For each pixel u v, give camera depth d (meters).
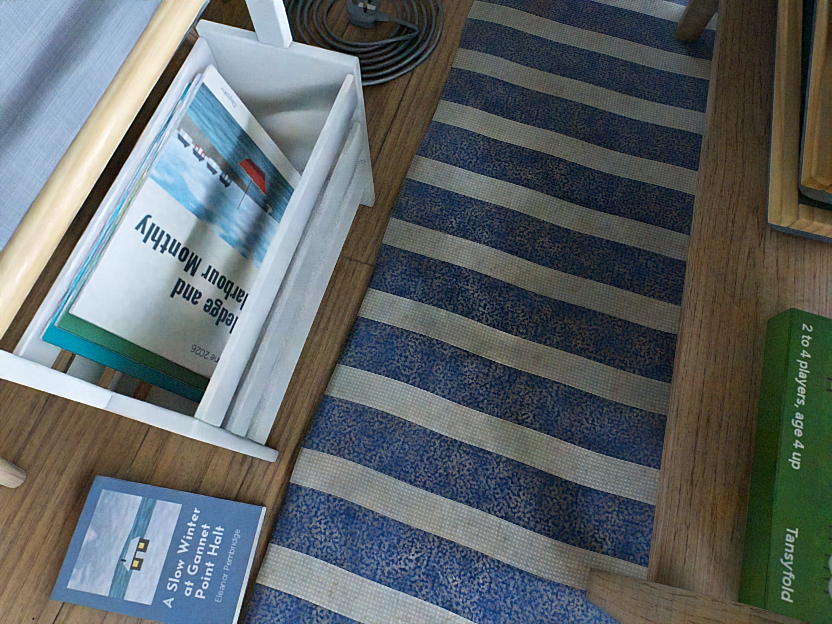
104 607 0.558
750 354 0.522
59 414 0.650
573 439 0.639
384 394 0.654
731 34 0.668
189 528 0.585
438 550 0.595
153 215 0.494
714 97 0.634
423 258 0.719
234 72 0.571
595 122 0.804
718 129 0.617
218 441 0.441
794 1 0.610
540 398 0.656
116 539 0.581
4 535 0.602
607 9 0.885
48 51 0.417
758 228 0.572
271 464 0.631
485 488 0.619
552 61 0.845
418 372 0.666
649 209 0.751
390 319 0.687
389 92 0.827
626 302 0.701
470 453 0.632
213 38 0.532
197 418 0.402
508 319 0.692
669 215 0.748
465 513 0.609
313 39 0.857
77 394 0.358
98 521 0.587
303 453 0.628
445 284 0.708
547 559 0.593
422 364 0.669
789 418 0.464
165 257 0.512
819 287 0.548
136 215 0.478
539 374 0.667
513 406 0.652
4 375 0.295
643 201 0.756
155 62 0.350
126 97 0.336
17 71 0.397
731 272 0.553
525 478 0.623
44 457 0.632
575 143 0.790
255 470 0.628
